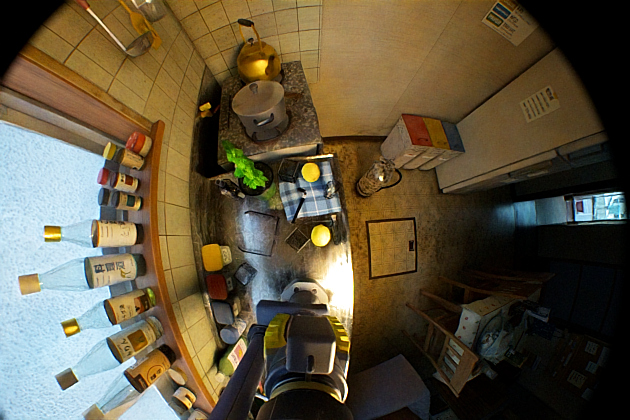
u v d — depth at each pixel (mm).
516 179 374
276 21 210
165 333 260
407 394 585
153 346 265
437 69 285
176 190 339
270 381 58
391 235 1145
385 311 1205
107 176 153
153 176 236
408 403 530
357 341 1264
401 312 1184
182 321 316
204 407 281
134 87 134
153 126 221
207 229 457
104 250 205
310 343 51
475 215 972
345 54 358
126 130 178
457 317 718
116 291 224
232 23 191
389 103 636
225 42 264
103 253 202
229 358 387
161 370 205
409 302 1166
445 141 592
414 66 326
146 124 206
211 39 234
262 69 313
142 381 153
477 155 525
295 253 464
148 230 239
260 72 323
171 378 279
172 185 322
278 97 294
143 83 150
